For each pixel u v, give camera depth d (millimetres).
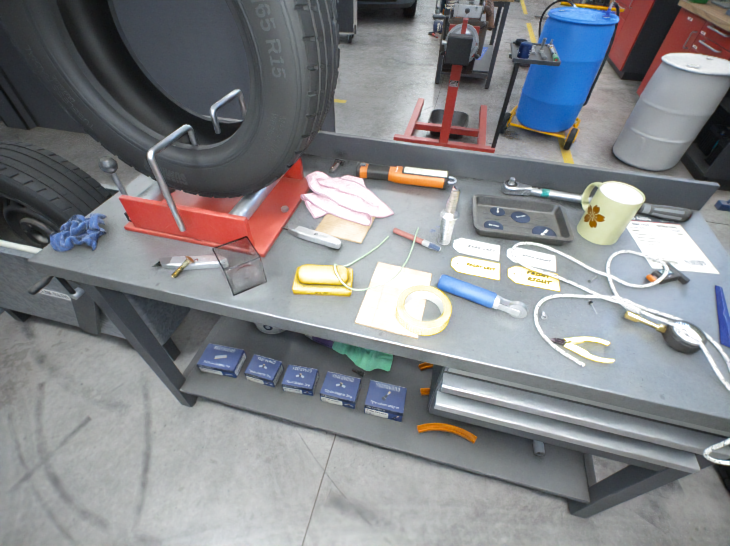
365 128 3327
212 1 2157
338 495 1256
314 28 580
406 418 1280
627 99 3948
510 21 6587
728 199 2597
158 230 865
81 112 757
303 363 1426
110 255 827
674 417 616
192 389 1343
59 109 3038
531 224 929
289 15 537
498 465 1177
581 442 780
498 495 1264
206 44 2345
